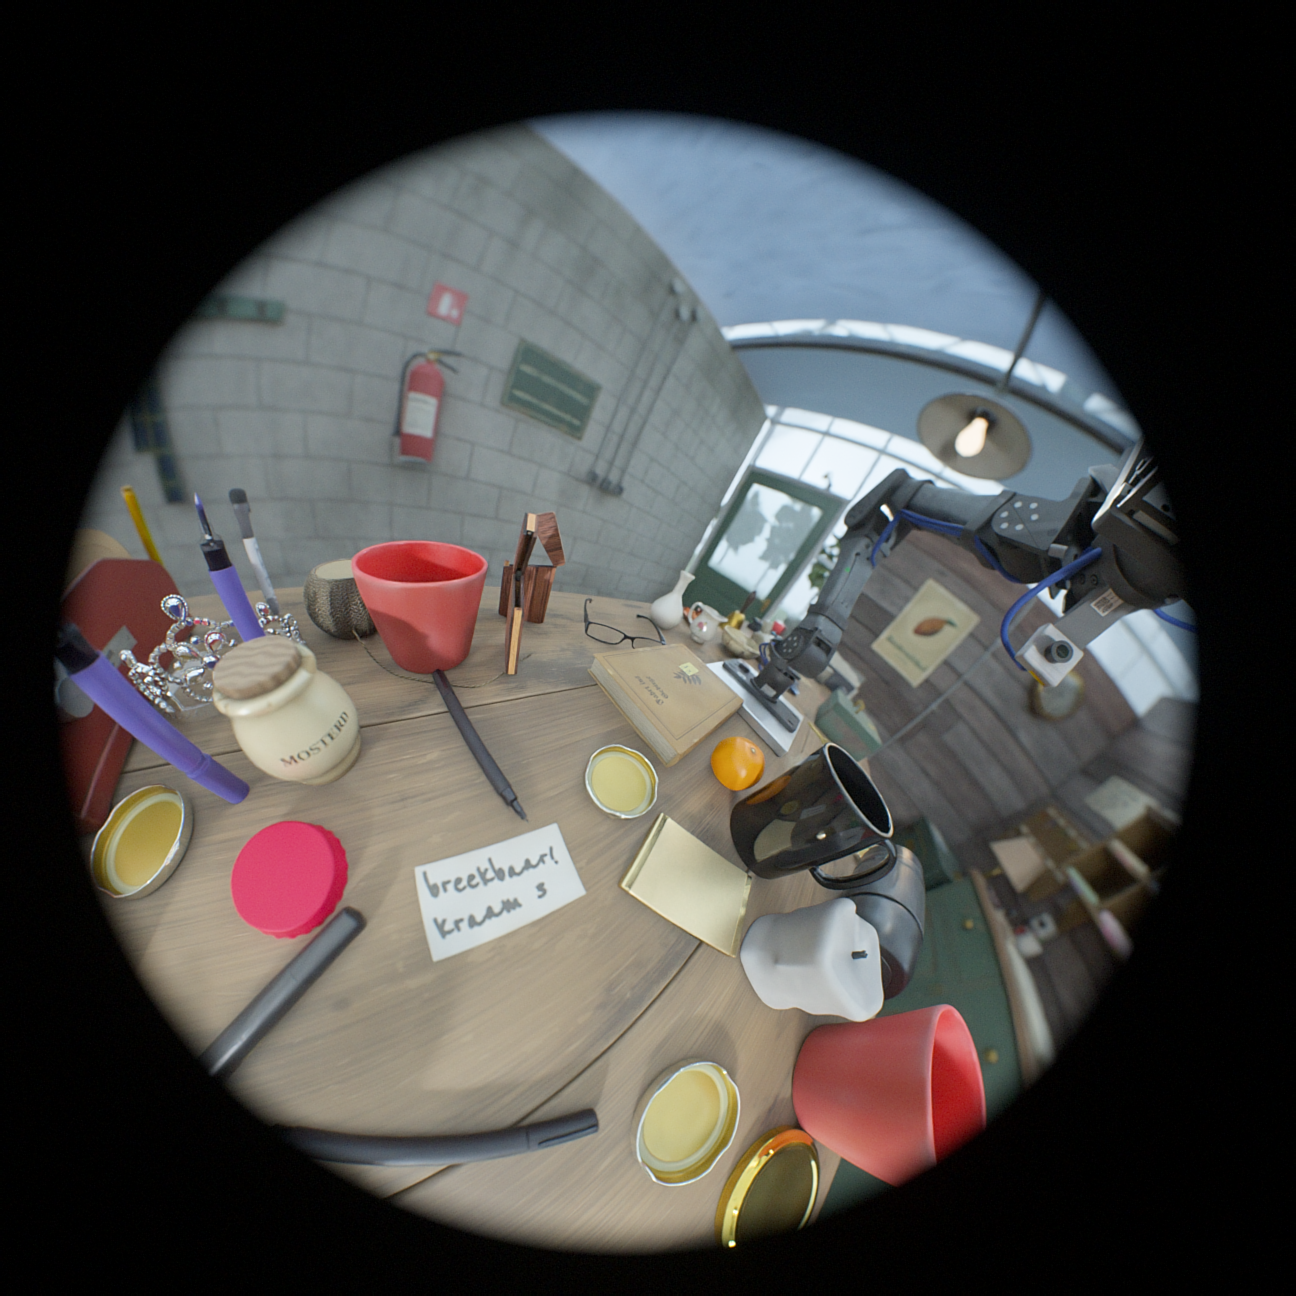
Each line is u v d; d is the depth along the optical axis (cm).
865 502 23.6
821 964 6.8
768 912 13.8
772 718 36.4
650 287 48.0
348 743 8.7
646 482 153.5
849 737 43.5
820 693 78.5
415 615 12.8
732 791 22.9
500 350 54.0
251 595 10.5
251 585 46.7
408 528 91.2
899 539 23.1
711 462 164.6
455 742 14.8
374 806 9.3
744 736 31.9
